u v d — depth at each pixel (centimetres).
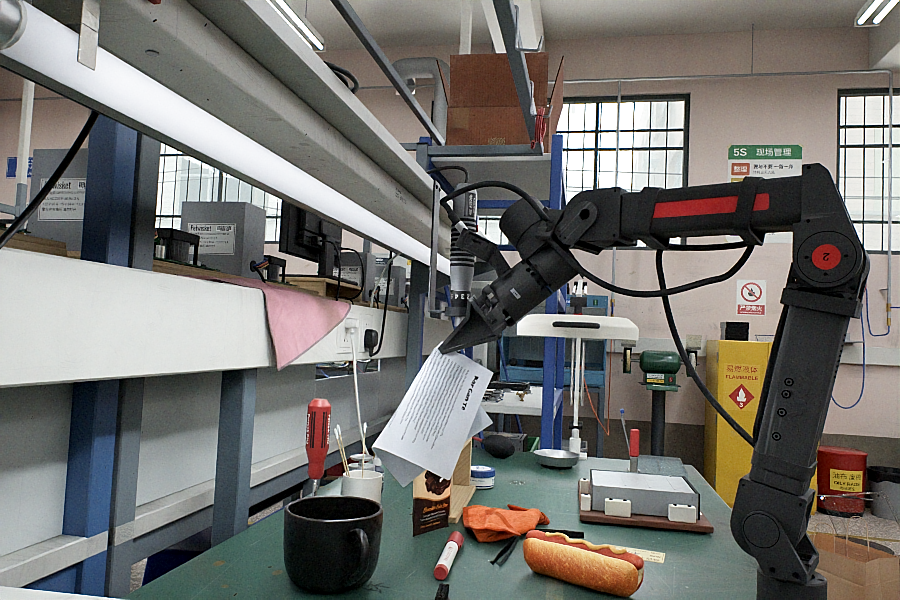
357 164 71.2
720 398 425.7
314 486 84.5
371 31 513.9
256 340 98.7
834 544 247.6
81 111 596.3
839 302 60.6
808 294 62.2
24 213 55.8
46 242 80.0
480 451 168.7
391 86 525.6
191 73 44.7
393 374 217.9
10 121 611.0
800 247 61.7
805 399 62.0
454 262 90.7
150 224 89.4
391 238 90.0
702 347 473.6
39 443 76.3
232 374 101.3
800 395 62.2
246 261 129.9
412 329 175.3
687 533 102.8
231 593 71.7
